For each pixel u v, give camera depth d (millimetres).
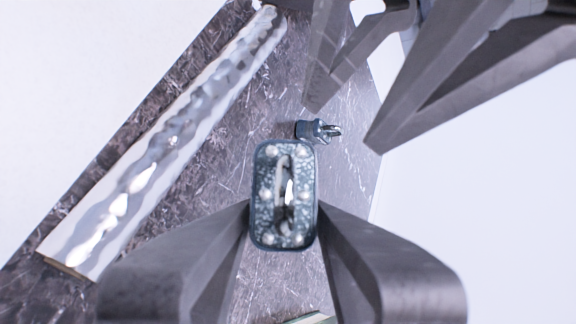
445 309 68
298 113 430
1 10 173
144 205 199
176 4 269
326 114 502
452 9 82
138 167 201
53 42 193
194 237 92
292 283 413
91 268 172
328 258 118
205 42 293
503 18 1734
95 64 214
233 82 267
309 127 410
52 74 193
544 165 600
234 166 324
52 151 192
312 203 118
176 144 220
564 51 88
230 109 320
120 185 192
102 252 177
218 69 262
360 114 629
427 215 646
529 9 1659
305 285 442
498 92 95
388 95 98
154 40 251
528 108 692
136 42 238
